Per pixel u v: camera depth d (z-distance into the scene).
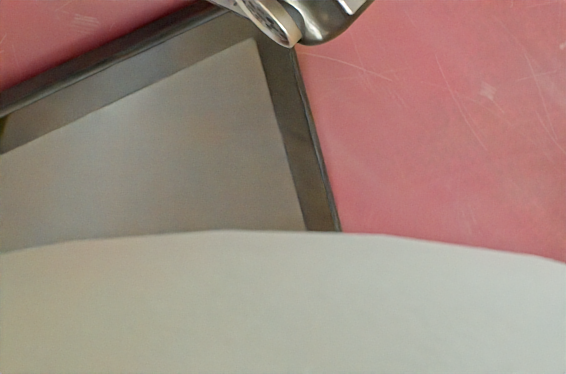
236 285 0.056
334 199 0.299
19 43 0.266
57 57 0.270
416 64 0.307
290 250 0.060
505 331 0.054
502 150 0.323
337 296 0.055
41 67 0.269
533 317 0.055
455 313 0.055
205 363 0.051
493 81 0.317
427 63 0.308
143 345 0.052
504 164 0.325
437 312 0.054
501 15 0.313
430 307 0.055
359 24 0.298
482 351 0.052
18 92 0.264
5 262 0.061
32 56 0.268
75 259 0.060
